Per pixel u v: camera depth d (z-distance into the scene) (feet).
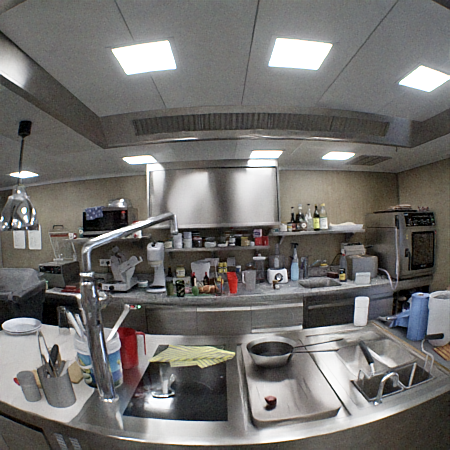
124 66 4.138
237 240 10.350
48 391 2.444
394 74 4.221
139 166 10.036
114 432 2.257
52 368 2.715
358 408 2.533
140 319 8.563
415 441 2.384
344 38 3.395
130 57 3.882
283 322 8.637
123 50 3.635
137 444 2.190
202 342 5.030
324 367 3.725
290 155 9.232
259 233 10.334
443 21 2.221
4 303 5.575
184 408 2.886
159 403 2.963
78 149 6.984
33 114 4.169
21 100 3.495
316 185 11.001
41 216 10.818
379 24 2.839
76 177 10.812
